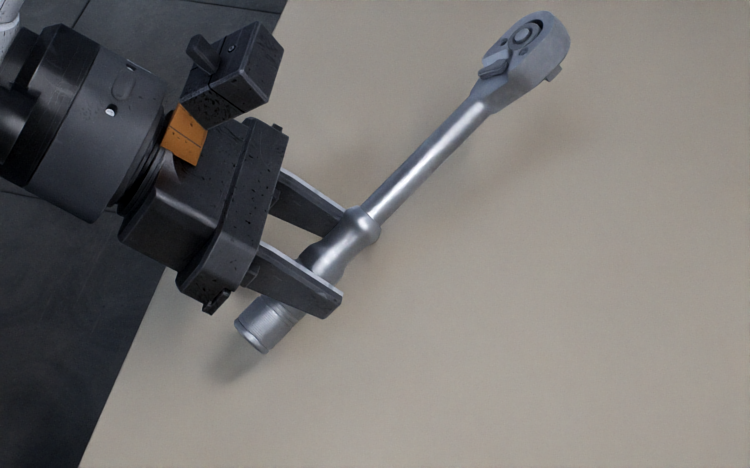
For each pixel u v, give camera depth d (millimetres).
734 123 888
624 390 736
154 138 622
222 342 762
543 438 715
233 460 707
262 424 723
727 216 828
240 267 617
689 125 886
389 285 791
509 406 730
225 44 591
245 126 668
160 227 619
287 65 931
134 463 705
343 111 897
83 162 597
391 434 718
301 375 746
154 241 627
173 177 617
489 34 954
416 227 823
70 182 603
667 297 782
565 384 740
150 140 617
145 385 741
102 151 597
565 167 859
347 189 846
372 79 920
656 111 896
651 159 864
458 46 944
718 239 814
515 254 807
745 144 874
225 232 614
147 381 743
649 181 850
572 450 709
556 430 718
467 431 719
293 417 726
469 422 723
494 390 737
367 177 853
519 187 846
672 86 914
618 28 959
